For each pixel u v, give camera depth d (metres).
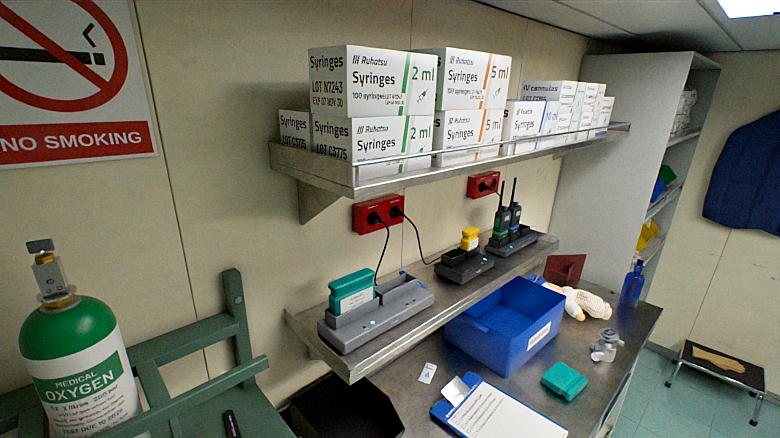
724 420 2.111
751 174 2.011
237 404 0.794
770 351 2.190
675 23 1.304
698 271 2.358
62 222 0.552
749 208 2.053
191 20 0.594
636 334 1.448
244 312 0.777
